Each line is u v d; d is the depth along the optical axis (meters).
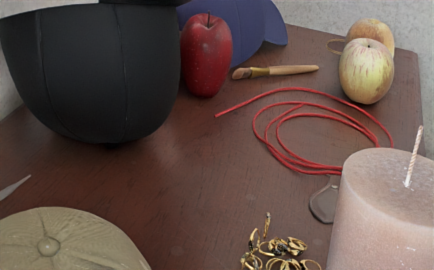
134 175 0.659
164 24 0.641
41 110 0.631
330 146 0.766
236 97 0.852
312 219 0.630
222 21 0.820
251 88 0.883
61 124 0.636
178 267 0.545
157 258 0.551
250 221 0.615
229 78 0.903
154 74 0.632
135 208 0.610
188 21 0.821
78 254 0.368
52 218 0.392
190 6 0.878
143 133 0.668
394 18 1.134
